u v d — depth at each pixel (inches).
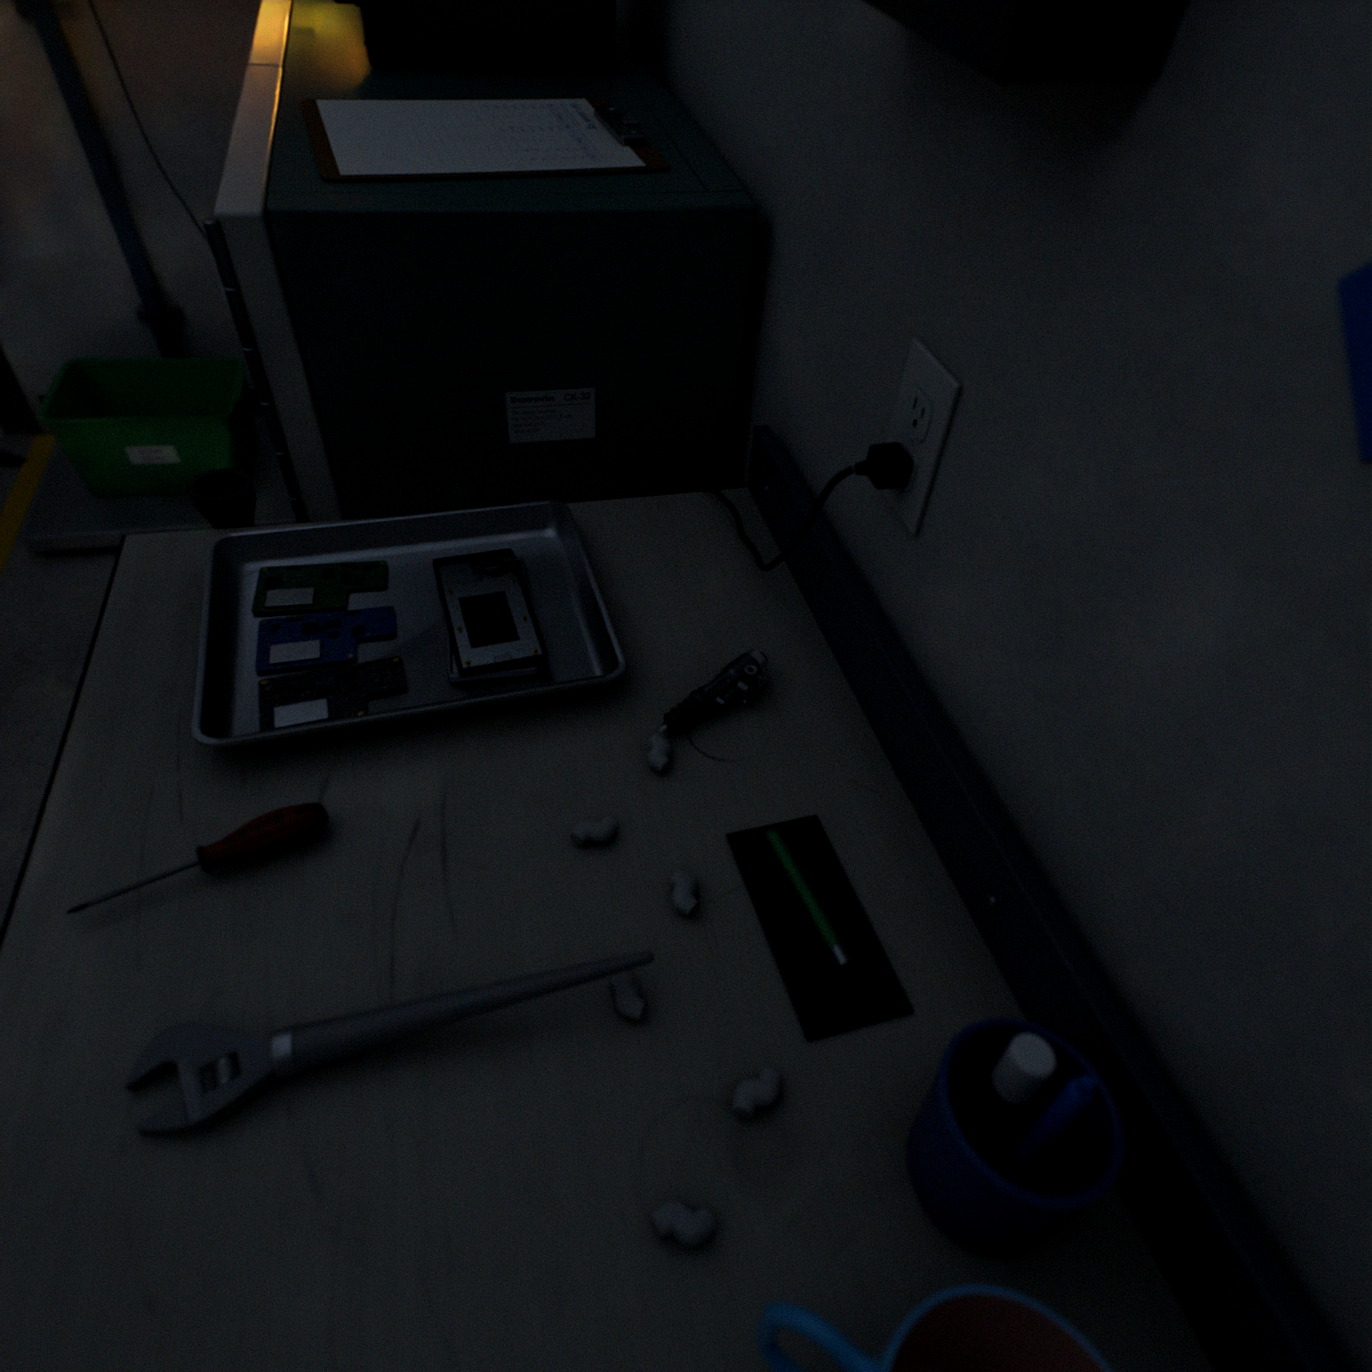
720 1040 21.34
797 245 32.58
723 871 24.56
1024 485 21.26
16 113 83.05
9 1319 17.30
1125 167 17.36
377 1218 18.55
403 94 39.89
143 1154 19.20
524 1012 21.54
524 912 23.36
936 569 25.61
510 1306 17.67
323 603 30.95
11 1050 20.53
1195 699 17.11
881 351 27.31
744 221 33.87
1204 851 17.42
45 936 22.37
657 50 47.27
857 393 29.20
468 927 22.99
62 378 87.90
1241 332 15.31
